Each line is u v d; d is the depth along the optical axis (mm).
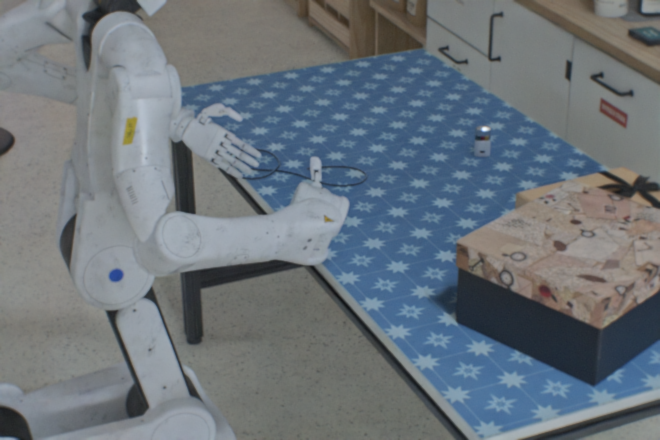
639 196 2612
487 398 2091
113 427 2573
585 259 2161
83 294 2400
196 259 2055
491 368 2170
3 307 3869
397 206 2727
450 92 3320
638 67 3163
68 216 2490
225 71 5685
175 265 2051
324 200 2267
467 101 3263
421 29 5245
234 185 2961
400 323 2302
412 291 2404
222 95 3316
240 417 3354
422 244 2572
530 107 3733
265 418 3349
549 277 2107
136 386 2633
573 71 3469
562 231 2253
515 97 3811
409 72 3456
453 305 2357
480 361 2189
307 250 2225
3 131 5038
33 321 3795
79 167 2411
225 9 6493
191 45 6002
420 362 2188
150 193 2041
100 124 2314
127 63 2093
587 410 2062
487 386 2122
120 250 2390
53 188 4616
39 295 3931
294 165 2920
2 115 5245
